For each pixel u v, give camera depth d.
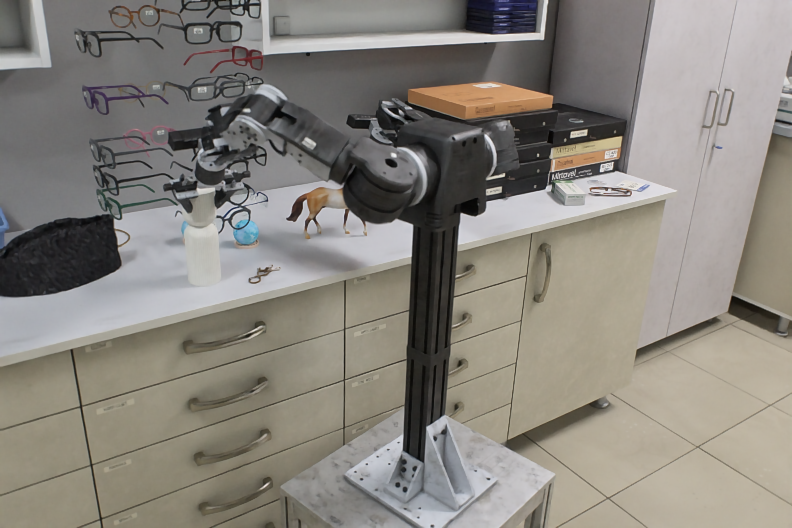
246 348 1.583
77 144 1.800
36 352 1.293
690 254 2.883
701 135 2.632
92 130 1.809
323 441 1.818
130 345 1.421
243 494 1.727
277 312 1.596
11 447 1.354
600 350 2.404
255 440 1.689
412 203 1.194
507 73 2.535
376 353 1.815
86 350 1.372
